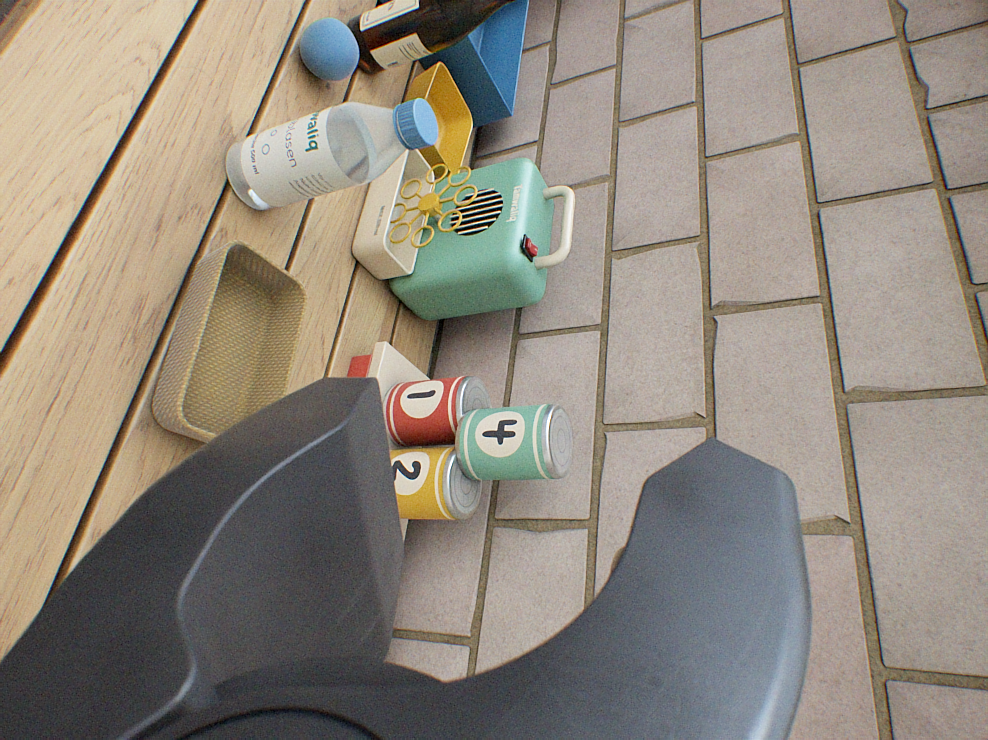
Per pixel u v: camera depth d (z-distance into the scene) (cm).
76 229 45.6
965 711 47.3
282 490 10.3
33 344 41.5
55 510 41.7
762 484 10.4
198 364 52.3
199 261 52.8
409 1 71.5
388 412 67.4
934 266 63.9
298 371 63.3
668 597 7.7
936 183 68.3
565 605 64.0
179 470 10.0
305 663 8.3
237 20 60.4
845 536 56.1
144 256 49.3
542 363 79.5
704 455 11.0
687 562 8.3
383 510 14.6
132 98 49.6
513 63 104.2
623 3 108.2
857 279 66.8
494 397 80.3
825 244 70.3
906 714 48.7
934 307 62.0
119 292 47.2
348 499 12.2
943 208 66.7
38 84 43.3
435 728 6.3
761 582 8.2
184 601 7.8
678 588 7.9
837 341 64.7
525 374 79.8
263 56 63.1
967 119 69.9
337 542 12.1
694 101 89.7
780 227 73.8
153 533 8.7
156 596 7.7
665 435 67.9
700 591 7.9
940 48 75.8
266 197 57.4
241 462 10.2
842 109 77.8
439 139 93.8
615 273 81.2
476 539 71.9
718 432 65.5
